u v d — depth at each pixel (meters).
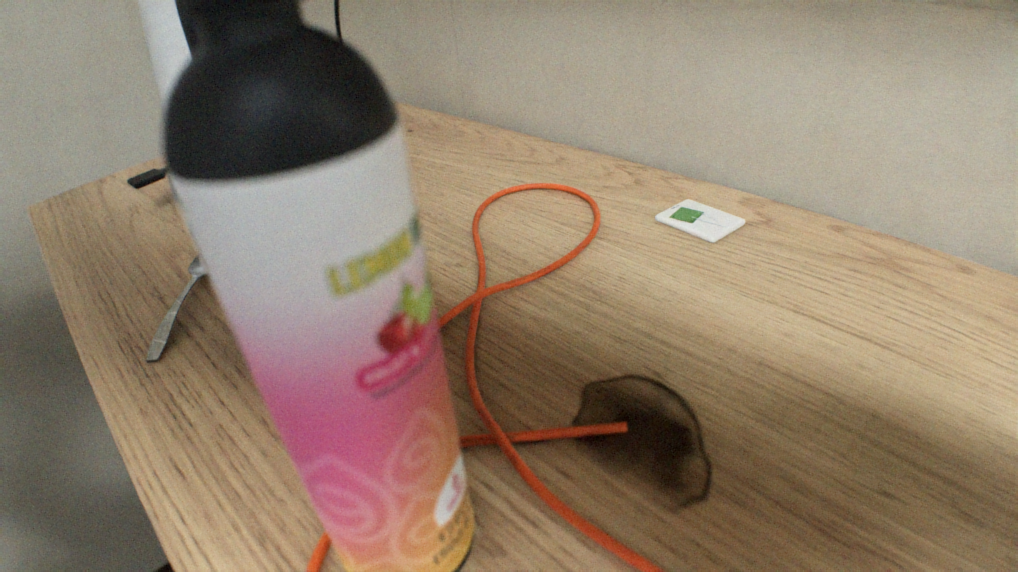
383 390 0.143
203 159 0.105
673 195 0.453
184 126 0.105
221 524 0.234
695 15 0.424
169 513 0.240
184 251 0.448
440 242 0.422
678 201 0.444
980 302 0.309
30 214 0.559
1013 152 0.309
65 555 0.905
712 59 0.431
